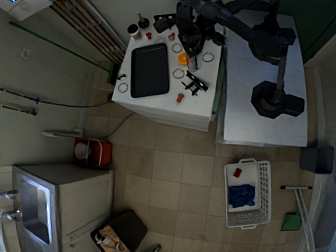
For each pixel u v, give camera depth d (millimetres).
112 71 1824
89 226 1194
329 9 665
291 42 799
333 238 508
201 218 1490
